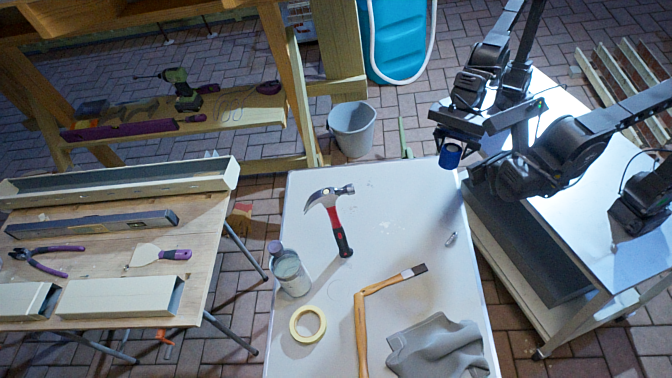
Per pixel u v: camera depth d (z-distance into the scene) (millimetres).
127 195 1267
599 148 577
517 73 1205
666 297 1572
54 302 1110
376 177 1317
